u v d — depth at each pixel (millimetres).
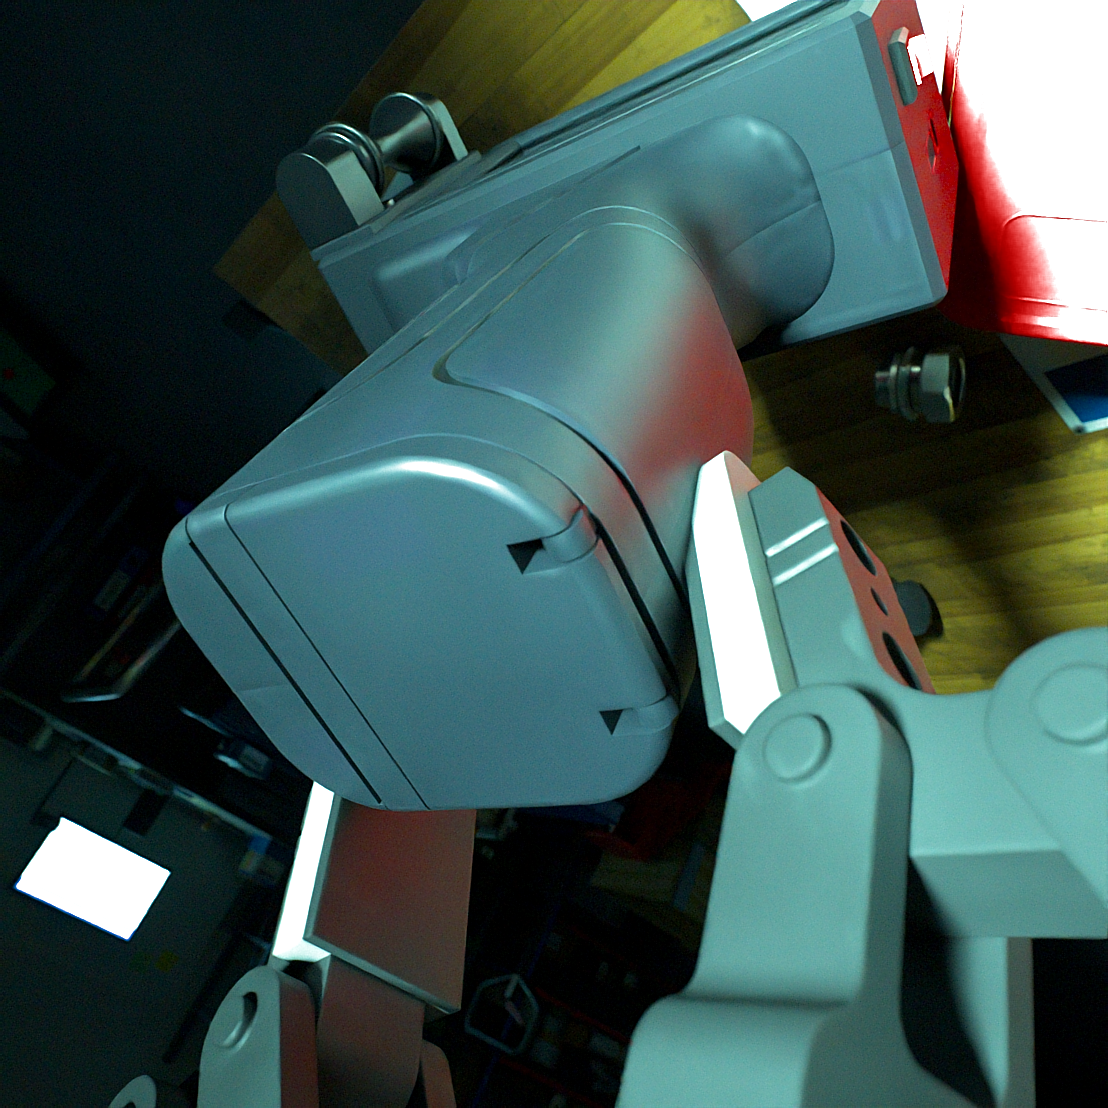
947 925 72
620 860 3393
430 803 107
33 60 1909
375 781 109
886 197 167
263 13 1566
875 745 65
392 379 105
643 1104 55
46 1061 3641
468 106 431
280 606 96
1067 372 411
